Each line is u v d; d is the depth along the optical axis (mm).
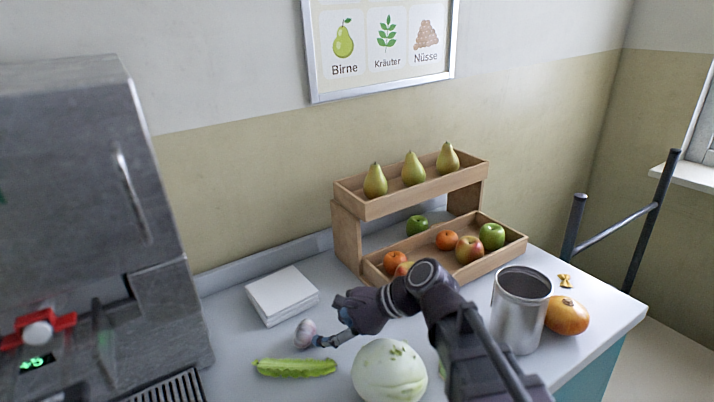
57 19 623
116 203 435
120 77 403
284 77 856
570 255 1096
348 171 1046
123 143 417
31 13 605
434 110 1129
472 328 505
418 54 1022
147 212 457
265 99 852
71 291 490
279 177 941
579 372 814
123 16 666
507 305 703
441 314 534
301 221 1024
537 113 1401
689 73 1380
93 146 403
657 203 1345
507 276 770
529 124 1400
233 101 817
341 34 887
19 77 436
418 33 997
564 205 1770
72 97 379
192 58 746
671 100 1448
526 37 1222
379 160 1089
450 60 1074
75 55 652
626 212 1701
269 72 835
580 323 742
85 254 438
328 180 1022
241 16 765
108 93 393
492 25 1126
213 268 938
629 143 1612
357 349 772
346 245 971
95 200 423
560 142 1554
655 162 1550
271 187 940
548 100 1407
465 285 926
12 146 369
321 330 821
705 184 1321
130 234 456
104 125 402
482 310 851
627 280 1513
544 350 749
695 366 1360
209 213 881
